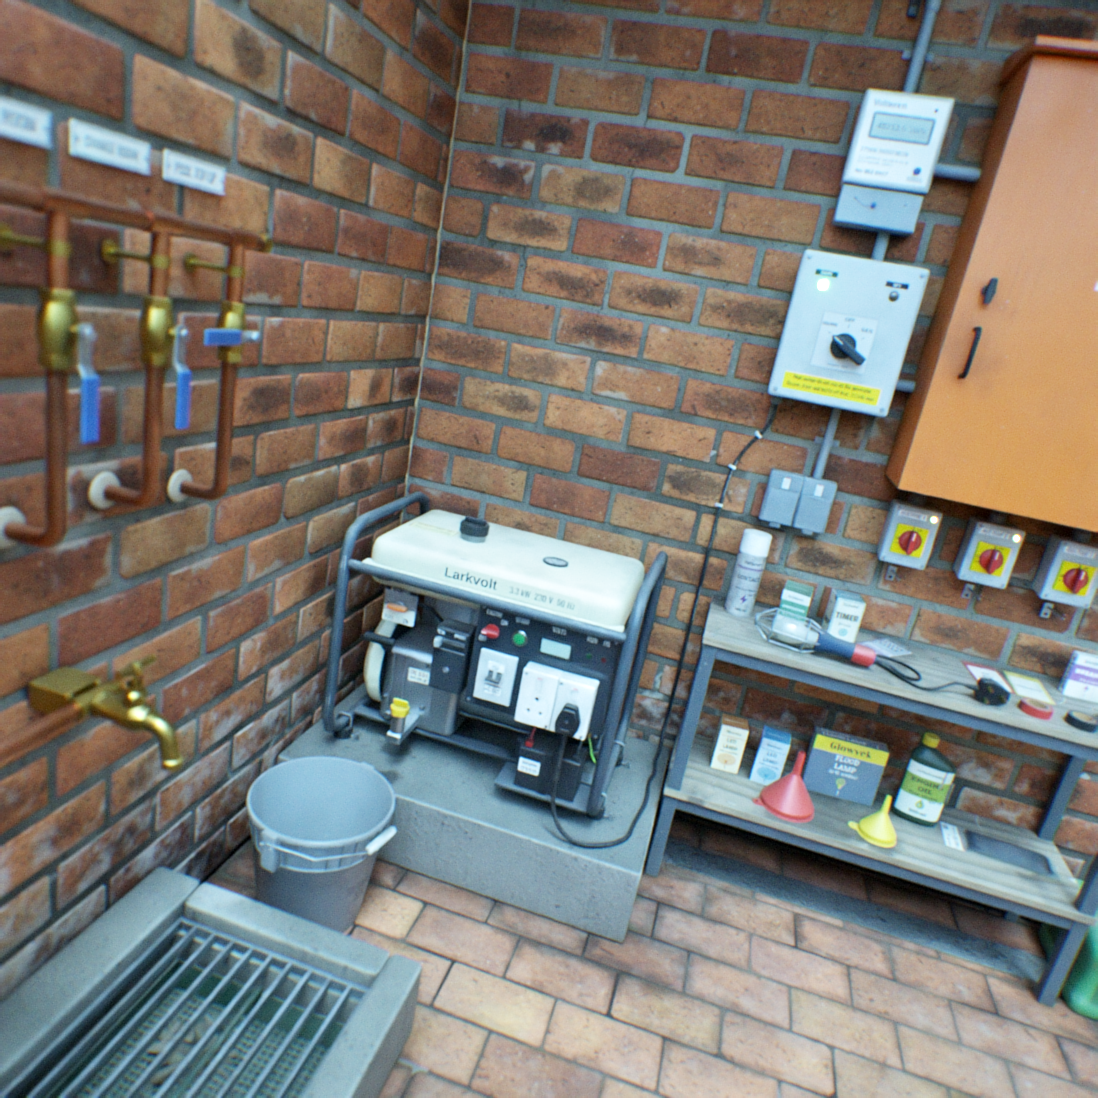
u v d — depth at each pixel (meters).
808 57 1.704
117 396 1.114
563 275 1.936
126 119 1.016
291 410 1.545
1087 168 1.459
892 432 1.833
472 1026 1.443
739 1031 1.537
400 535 1.759
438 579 1.708
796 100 1.725
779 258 1.807
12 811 1.109
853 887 2.018
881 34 1.659
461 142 1.927
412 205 1.815
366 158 1.585
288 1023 1.345
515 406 2.044
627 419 1.983
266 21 1.217
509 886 1.727
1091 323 1.514
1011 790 1.961
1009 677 1.832
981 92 1.639
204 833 1.607
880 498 1.873
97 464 1.104
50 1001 1.173
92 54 0.944
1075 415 1.556
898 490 1.861
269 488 1.530
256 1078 1.264
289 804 1.670
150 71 1.030
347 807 1.704
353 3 1.413
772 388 1.751
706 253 1.843
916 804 1.882
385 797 1.637
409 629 1.995
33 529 0.966
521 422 2.052
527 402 2.034
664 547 2.032
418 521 1.884
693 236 1.843
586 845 1.681
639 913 1.793
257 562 1.552
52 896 1.233
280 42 1.259
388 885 1.735
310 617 1.823
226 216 1.232
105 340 1.064
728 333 1.876
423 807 1.735
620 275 1.903
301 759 1.666
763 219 1.796
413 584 1.669
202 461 1.318
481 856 1.727
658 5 1.748
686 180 1.821
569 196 1.890
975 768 1.966
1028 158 1.477
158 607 1.300
